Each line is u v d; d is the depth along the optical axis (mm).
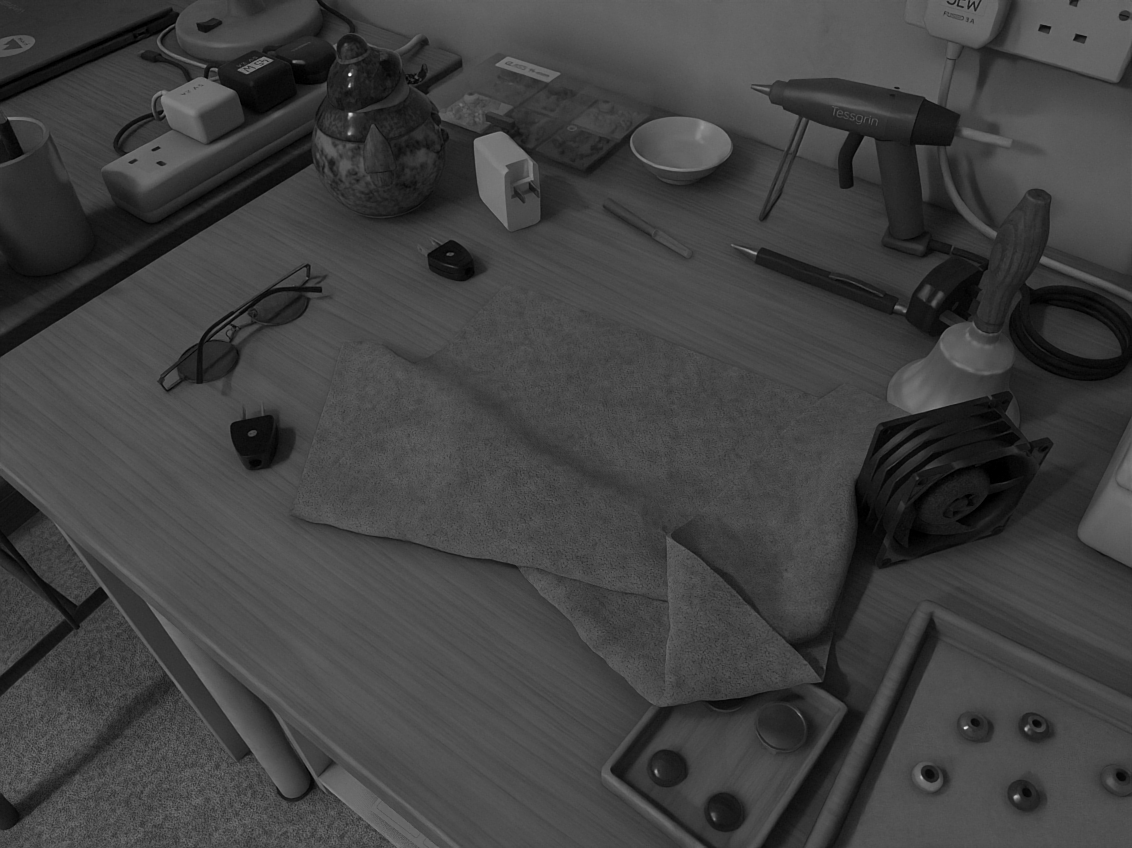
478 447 530
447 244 671
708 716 435
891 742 421
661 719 434
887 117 612
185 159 718
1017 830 393
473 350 610
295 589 490
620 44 814
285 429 568
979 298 593
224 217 751
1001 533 509
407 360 593
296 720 444
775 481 530
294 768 1092
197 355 583
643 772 417
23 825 1115
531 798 414
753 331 624
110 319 640
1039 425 563
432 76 879
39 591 1107
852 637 467
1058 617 472
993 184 685
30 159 615
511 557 482
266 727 999
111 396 589
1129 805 399
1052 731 423
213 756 1176
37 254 659
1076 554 499
